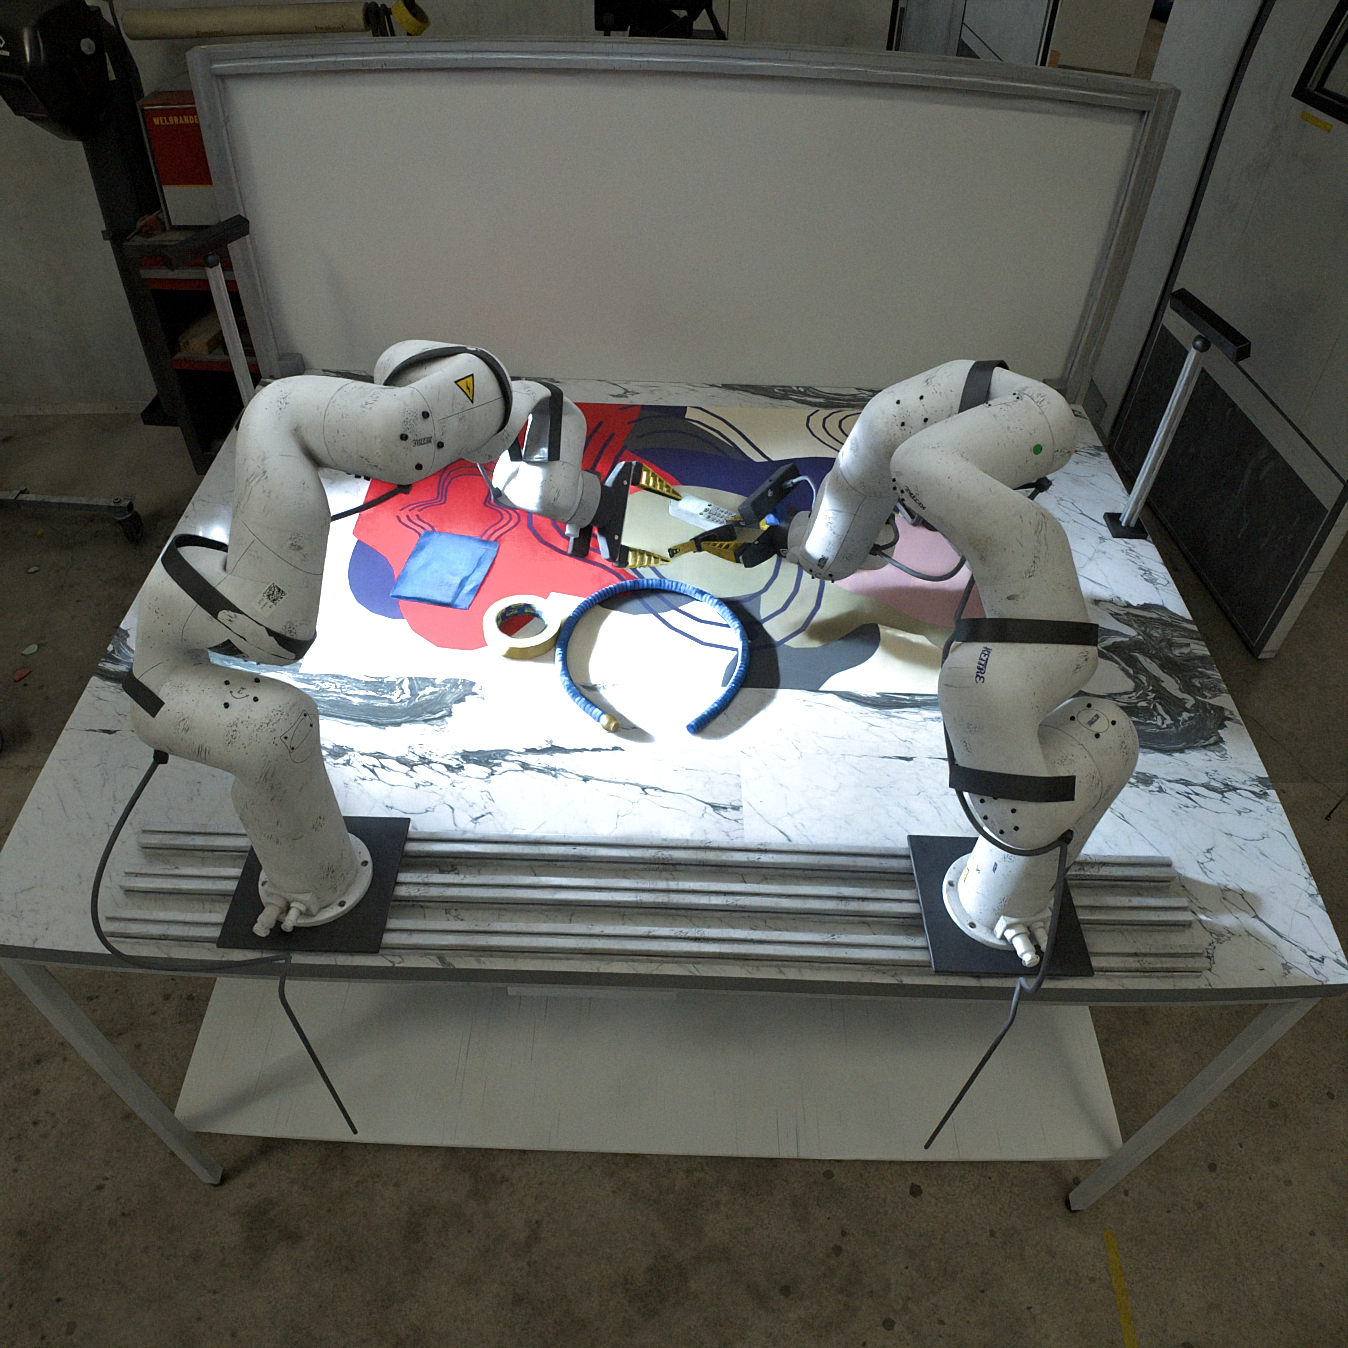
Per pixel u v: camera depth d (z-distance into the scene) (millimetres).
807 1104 1692
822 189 1722
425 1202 1779
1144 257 3436
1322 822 2404
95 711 1355
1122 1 6253
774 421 1903
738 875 1194
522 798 1267
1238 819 1268
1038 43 4536
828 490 1137
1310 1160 1824
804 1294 1685
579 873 1191
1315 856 2333
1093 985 1105
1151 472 1601
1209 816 1271
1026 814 868
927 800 1280
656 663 1442
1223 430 2868
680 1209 1782
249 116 1645
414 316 1912
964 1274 1706
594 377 1994
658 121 1649
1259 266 2619
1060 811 861
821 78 1590
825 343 1929
